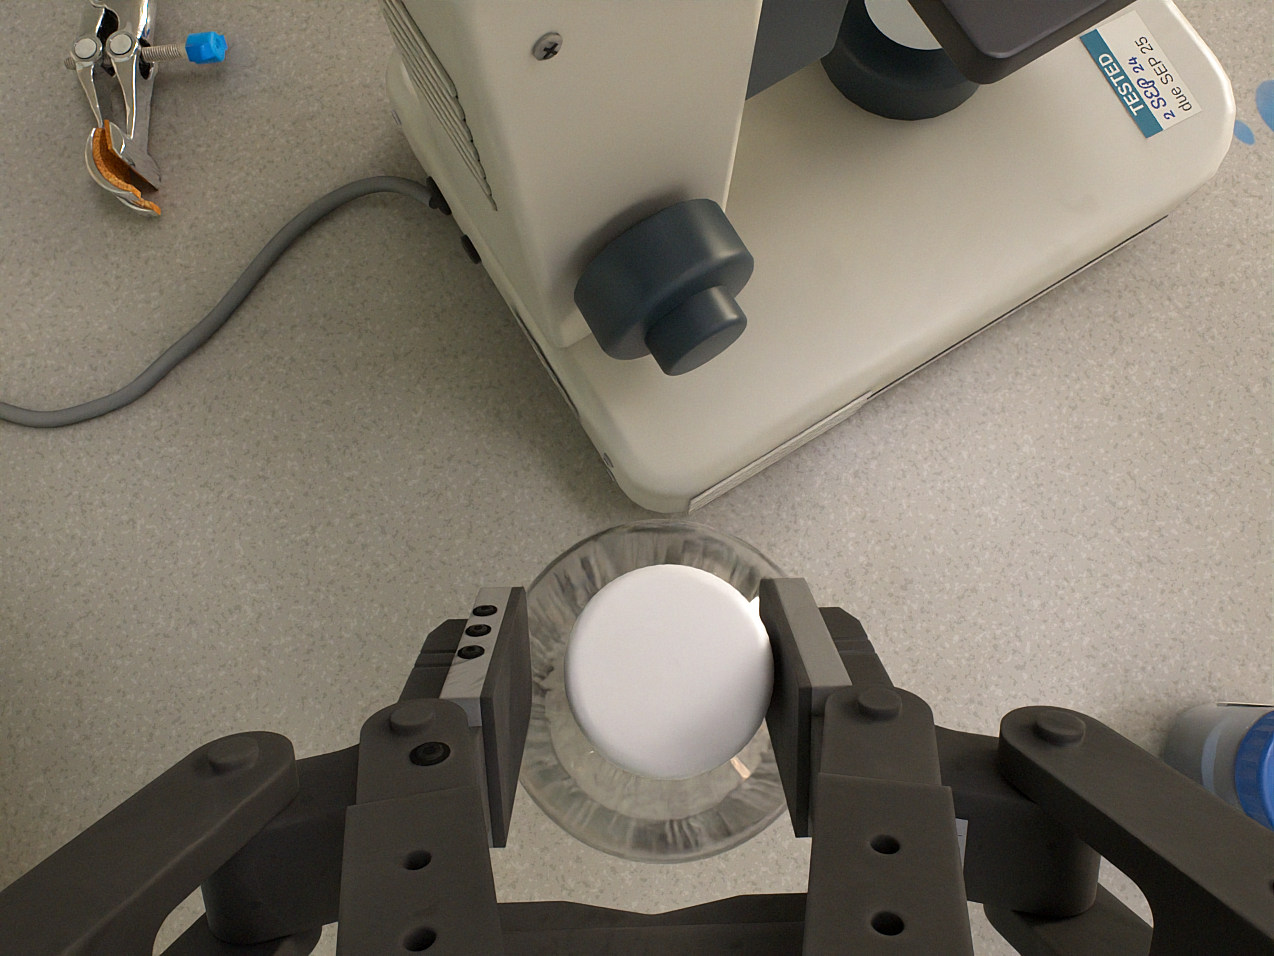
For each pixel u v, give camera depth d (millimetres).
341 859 103
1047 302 358
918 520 345
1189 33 320
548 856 326
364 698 335
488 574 342
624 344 243
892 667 336
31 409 354
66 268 363
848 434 350
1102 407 351
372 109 373
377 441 351
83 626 340
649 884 324
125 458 350
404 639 339
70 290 361
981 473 347
